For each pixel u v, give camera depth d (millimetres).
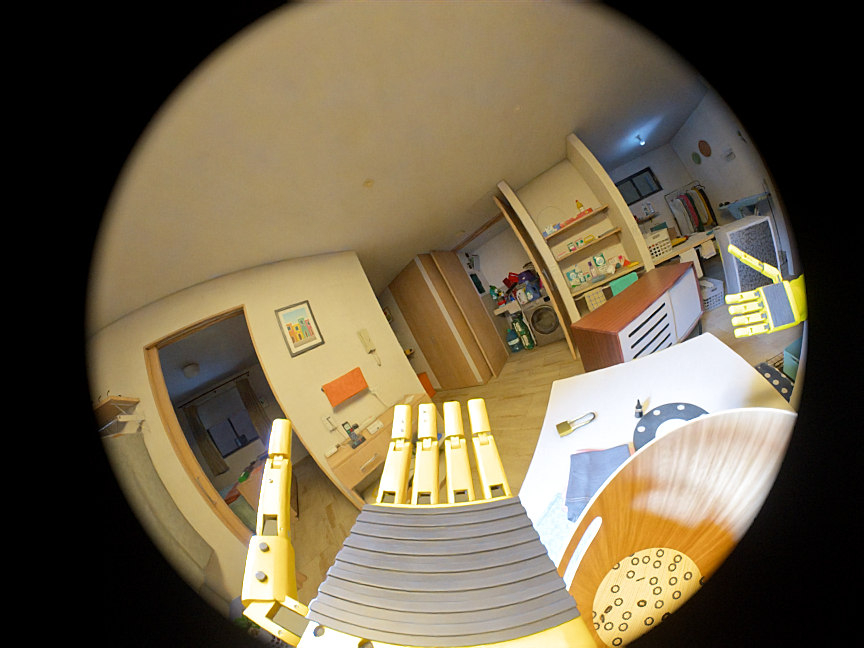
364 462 903
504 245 3466
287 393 974
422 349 3511
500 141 1045
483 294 3594
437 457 102
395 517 53
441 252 3013
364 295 1690
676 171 1026
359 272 1721
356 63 224
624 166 1717
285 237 987
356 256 1747
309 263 1357
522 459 1153
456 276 3080
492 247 3632
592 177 1209
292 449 2660
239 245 715
